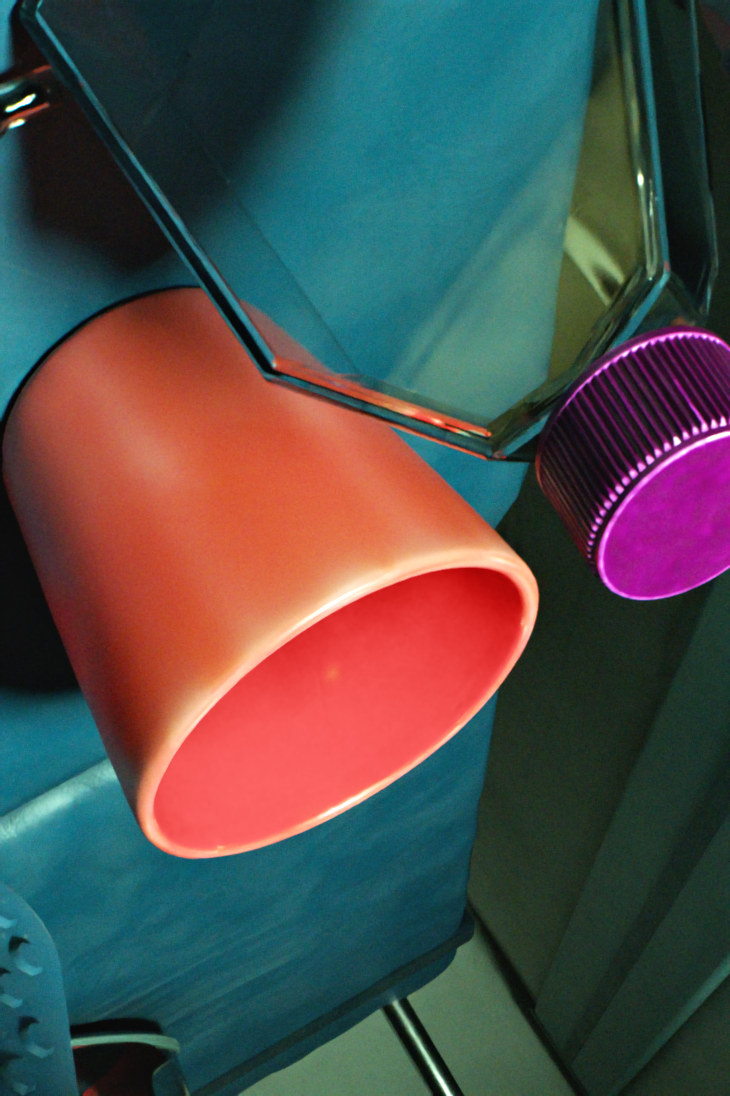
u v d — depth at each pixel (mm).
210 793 357
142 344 300
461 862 884
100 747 480
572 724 1091
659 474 185
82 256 291
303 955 850
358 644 372
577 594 944
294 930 794
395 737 373
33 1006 111
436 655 363
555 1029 1643
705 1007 1178
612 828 1071
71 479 300
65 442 301
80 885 573
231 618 277
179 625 282
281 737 373
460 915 999
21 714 432
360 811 682
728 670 758
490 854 1557
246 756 368
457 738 670
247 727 370
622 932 1194
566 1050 1648
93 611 299
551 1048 1764
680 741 867
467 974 1781
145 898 624
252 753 369
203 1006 825
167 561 285
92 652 303
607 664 963
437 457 438
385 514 284
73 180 273
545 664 1072
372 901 832
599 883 1177
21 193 269
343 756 374
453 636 357
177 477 287
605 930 1237
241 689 372
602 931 1247
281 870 693
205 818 352
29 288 290
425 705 369
